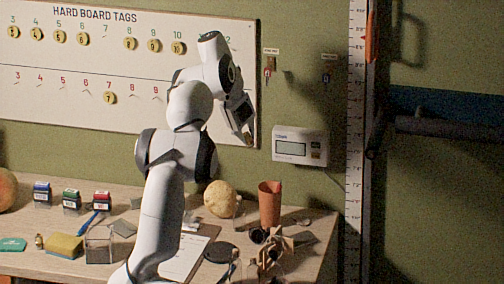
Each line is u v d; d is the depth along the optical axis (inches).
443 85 150.76
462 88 150.31
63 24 159.63
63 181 167.78
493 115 149.35
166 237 125.26
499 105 148.70
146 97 160.64
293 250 150.44
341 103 154.91
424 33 148.89
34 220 159.52
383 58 151.35
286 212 160.39
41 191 160.85
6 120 167.81
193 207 161.71
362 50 151.09
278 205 155.76
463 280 159.96
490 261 158.01
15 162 169.97
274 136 156.09
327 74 151.60
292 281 147.32
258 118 158.48
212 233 156.14
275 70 155.43
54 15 159.47
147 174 129.38
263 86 156.65
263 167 160.93
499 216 155.39
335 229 158.77
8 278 151.68
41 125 166.75
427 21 148.25
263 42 154.41
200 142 127.72
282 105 156.99
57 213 160.89
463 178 154.66
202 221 158.81
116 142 164.90
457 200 155.98
